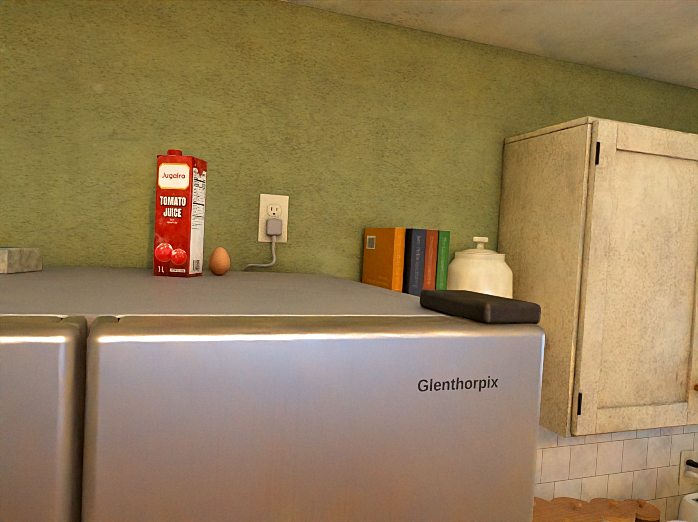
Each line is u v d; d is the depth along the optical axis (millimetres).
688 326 1340
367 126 1355
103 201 1154
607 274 1238
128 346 423
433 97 1415
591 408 1234
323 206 1327
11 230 1097
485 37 1417
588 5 1205
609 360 1255
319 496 487
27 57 1089
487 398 545
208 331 447
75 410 422
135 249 1182
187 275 969
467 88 1449
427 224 1431
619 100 1637
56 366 406
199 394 445
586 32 1352
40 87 1100
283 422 471
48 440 407
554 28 1338
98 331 419
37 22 1092
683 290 1327
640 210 1262
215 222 1238
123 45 1150
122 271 1039
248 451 462
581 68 1579
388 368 504
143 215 1183
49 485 409
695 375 1348
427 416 522
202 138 1217
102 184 1151
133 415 428
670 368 1327
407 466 517
